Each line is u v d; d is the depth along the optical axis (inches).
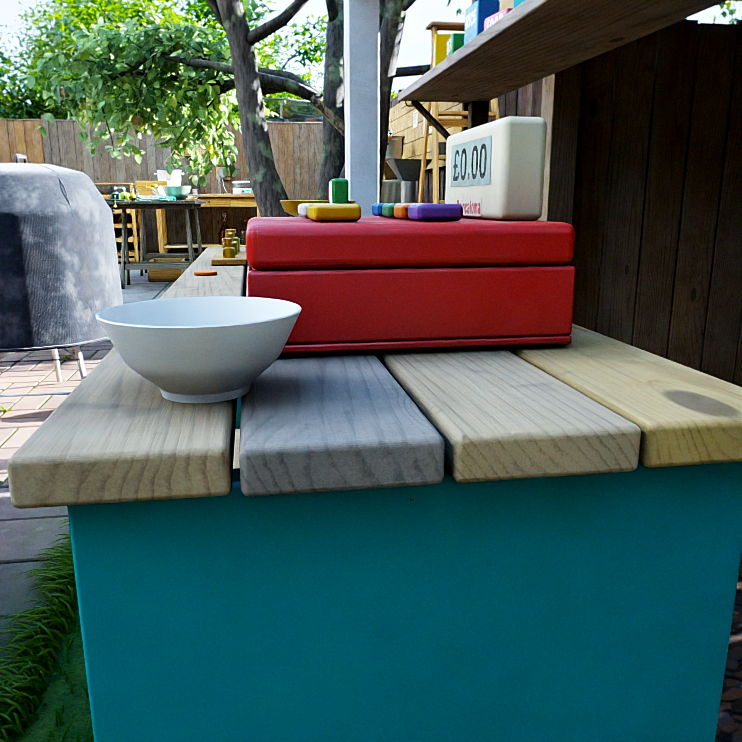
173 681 13.72
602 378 16.73
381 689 14.52
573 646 15.04
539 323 19.70
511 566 14.32
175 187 253.27
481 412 14.06
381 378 16.78
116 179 361.43
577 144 84.72
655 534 14.70
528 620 14.70
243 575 13.42
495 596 14.43
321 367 17.90
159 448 12.05
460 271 18.99
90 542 12.79
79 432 12.88
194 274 40.36
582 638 15.03
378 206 25.61
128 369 17.73
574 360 18.64
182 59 184.32
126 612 13.22
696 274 93.30
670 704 15.85
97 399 15.04
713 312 95.02
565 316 19.77
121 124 189.27
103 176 359.89
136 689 13.63
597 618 14.97
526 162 20.36
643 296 92.83
